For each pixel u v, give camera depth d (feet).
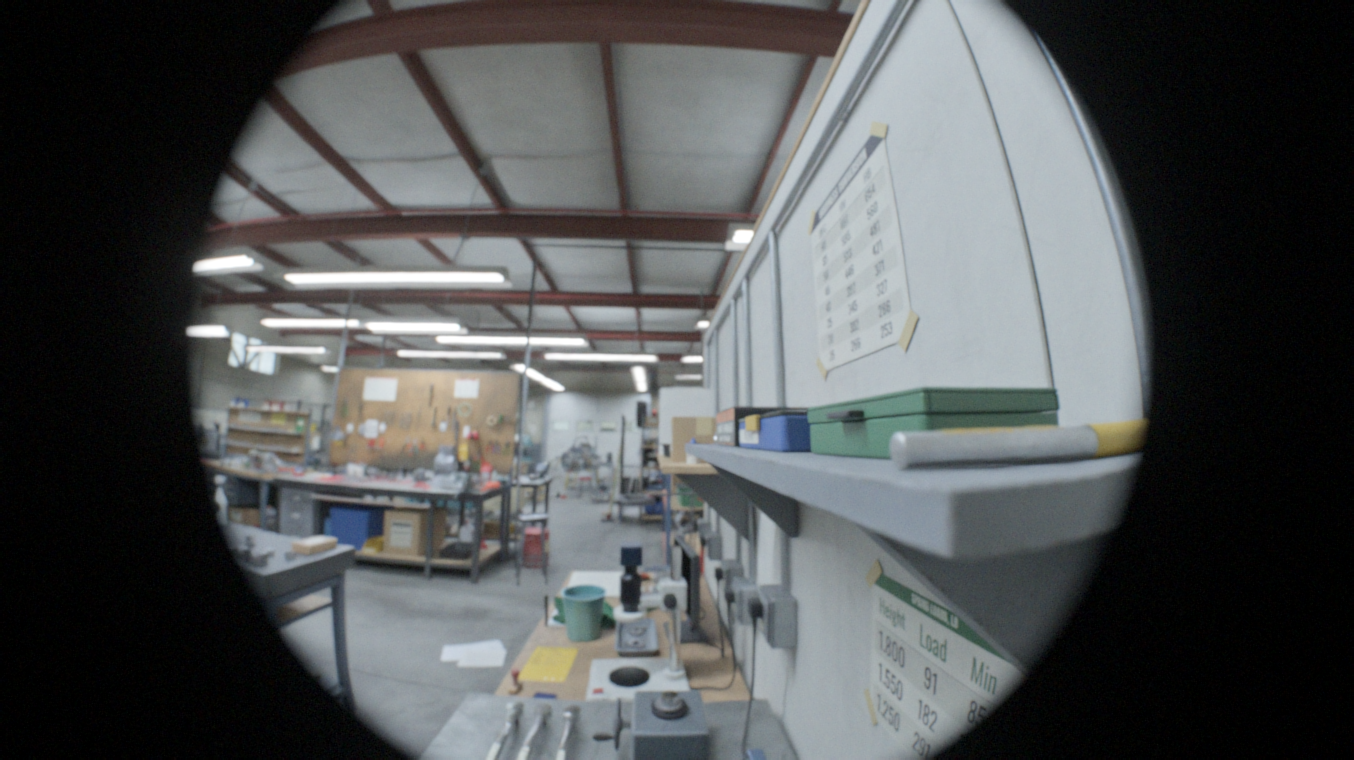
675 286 25.285
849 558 1.986
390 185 14.823
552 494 34.824
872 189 1.839
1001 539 0.328
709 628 4.935
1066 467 0.432
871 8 1.741
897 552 0.662
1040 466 0.478
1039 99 0.905
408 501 23.503
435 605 10.738
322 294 22.403
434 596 11.379
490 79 10.256
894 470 0.532
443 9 7.737
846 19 8.054
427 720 5.765
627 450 49.408
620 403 50.829
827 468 0.604
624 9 7.938
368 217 16.208
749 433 1.712
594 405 50.650
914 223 1.534
